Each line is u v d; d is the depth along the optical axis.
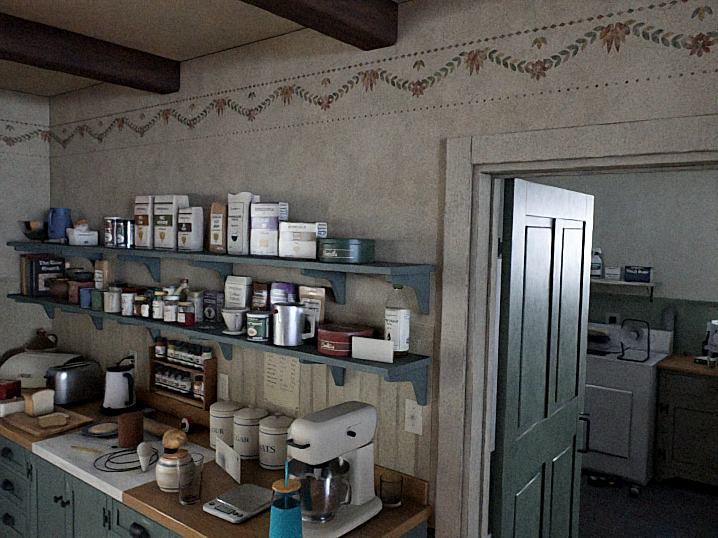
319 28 1.930
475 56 1.889
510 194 2.006
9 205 3.552
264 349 2.164
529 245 2.156
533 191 2.149
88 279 3.191
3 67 3.017
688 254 4.824
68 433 2.669
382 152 2.128
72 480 2.401
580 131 1.674
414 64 2.032
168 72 2.803
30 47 2.327
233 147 2.630
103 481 2.177
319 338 2.056
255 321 2.234
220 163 2.690
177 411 2.930
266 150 2.500
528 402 2.238
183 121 2.851
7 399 2.941
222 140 2.676
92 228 3.423
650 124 1.561
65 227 3.348
